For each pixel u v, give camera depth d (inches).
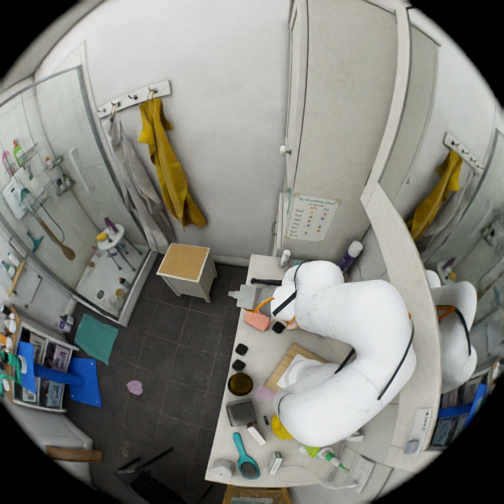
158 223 54.00
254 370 19.94
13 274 22.49
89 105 25.05
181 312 57.82
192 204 46.04
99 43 11.71
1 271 17.57
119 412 30.66
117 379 39.19
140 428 28.39
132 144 35.80
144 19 10.44
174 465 20.01
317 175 18.65
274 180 39.44
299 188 20.54
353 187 18.56
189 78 23.44
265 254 62.00
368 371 4.75
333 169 17.56
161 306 59.03
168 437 28.14
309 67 9.91
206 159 37.87
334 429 3.26
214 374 44.40
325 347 21.17
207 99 26.94
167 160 32.88
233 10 11.44
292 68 17.84
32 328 23.32
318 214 22.93
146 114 26.86
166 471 17.13
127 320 53.88
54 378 21.20
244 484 7.09
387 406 8.50
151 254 69.09
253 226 52.39
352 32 5.43
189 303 60.08
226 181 41.89
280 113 27.44
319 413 4.02
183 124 31.52
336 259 29.68
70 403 24.95
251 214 48.90
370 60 7.16
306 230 25.66
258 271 30.04
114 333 50.17
